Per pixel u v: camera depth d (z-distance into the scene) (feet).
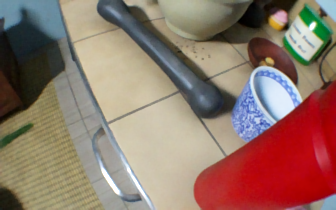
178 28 0.928
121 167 2.828
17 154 2.476
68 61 3.677
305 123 0.194
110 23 0.959
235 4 0.679
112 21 0.871
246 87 0.629
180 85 0.724
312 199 0.179
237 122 0.705
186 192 0.593
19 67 3.351
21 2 2.482
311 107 0.196
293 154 0.204
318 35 0.895
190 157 0.660
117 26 0.953
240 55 1.011
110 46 0.866
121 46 0.877
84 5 1.028
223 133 0.733
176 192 0.588
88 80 0.749
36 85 3.224
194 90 0.686
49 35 3.698
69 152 2.752
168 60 0.735
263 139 0.299
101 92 0.730
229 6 0.690
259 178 0.274
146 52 0.796
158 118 0.718
